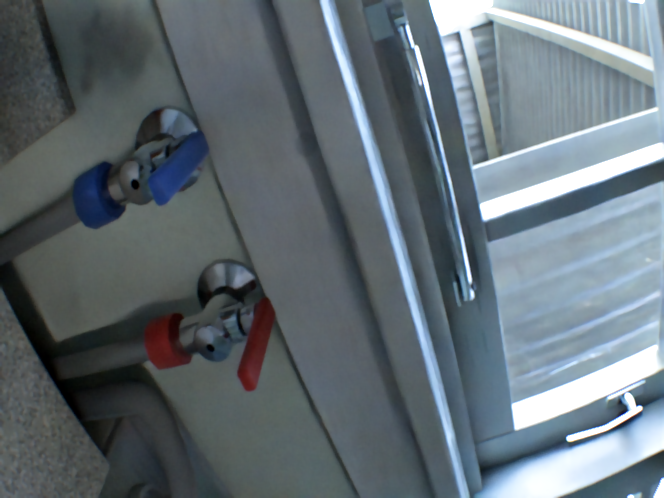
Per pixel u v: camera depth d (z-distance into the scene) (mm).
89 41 262
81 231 318
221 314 287
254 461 403
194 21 243
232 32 245
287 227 290
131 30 260
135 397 315
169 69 270
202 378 365
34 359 264
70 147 292
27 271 337
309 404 368
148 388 324
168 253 321
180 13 241
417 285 364
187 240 316
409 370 299
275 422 379
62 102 263
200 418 385
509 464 480
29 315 357
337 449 366
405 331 287
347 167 248
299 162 274
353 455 368
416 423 318
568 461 446
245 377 238
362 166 248
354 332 318
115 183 248
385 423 352
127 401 315
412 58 302
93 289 338
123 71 270
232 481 419
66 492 252
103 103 279
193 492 329
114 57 267
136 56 267
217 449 400
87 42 262
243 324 284
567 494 415
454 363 394
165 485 393
